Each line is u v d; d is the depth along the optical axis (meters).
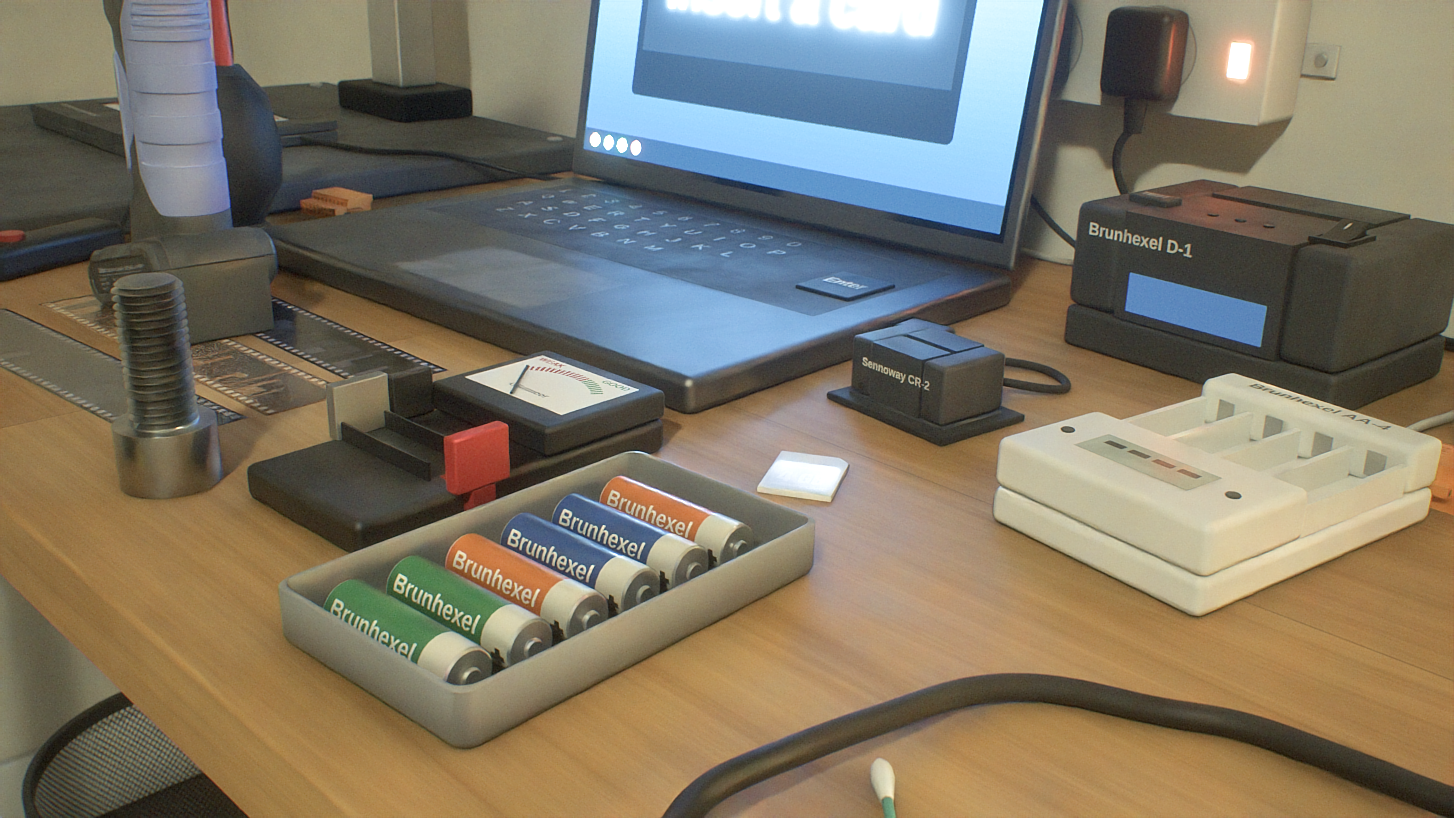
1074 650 0.356
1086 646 0.358
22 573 0.423
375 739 0.312
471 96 1.017
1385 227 0.541
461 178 0.870
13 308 0.610
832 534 0.416
